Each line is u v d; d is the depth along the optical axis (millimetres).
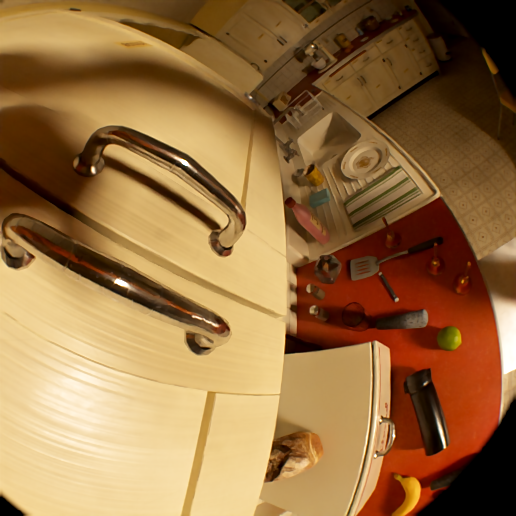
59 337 54
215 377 88
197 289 104
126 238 91
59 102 94
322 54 1593
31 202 63
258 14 1194
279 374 113
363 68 1238
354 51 1103
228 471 61
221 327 64
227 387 88
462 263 240
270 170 237
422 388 187
